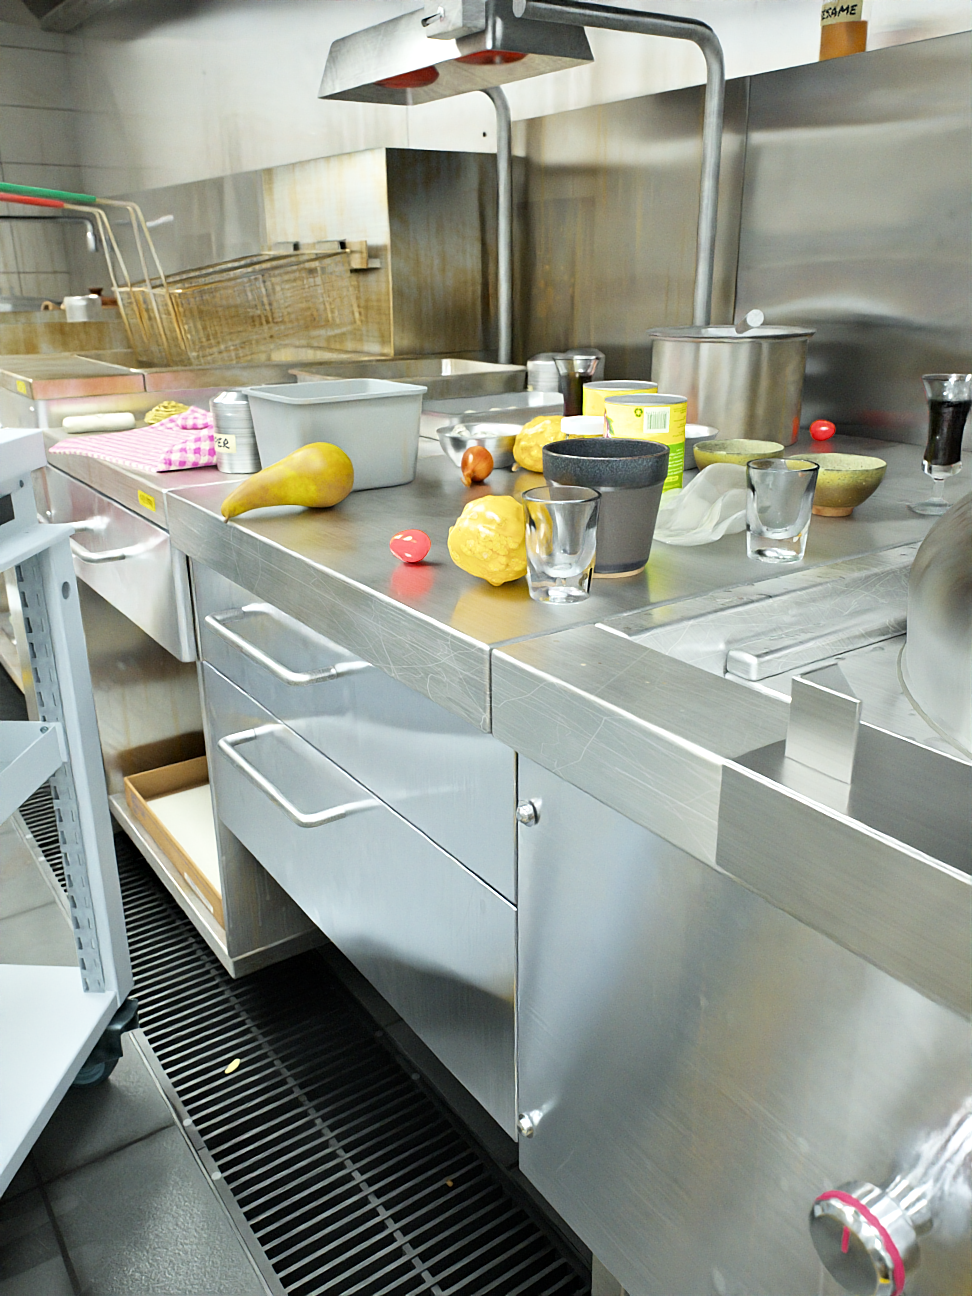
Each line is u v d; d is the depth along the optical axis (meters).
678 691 0.575
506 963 0.747
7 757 1.240
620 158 1.638
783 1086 0.534
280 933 1.359
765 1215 0.566
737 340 1.240
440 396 1.585
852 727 0.457
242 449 1.185
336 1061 1.456
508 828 0.708
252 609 1.025
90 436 1.445
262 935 1.344
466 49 1.275
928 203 1.245
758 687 0.700
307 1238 1.199
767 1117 0.549
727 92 1.450
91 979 1.339
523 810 0.677
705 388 1.273
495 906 0.745
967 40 1.174
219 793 1.236
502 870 0.726
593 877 0.637
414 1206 1.227
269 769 1.075
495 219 1.883
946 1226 0.466
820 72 1.329
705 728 0.529
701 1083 0.588
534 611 0.710
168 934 1.715
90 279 4.081
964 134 1.195
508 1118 0.792
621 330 1.710
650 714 0.546
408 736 0.801
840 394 1.394
